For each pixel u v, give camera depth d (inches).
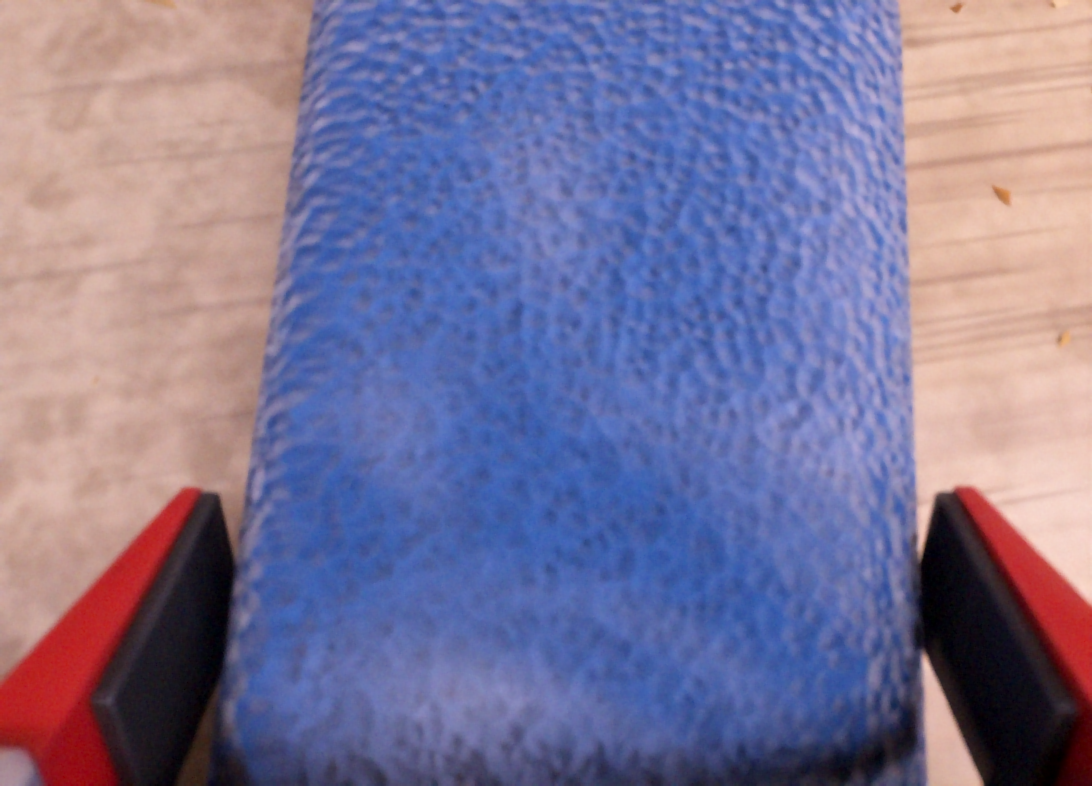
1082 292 5.49
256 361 4.97
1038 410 5.29
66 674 3.19
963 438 5.21
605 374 3.80
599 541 3.64
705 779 3.46
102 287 5.00
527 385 3.77
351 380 3.76
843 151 4.13
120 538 4.69
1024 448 5.22
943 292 5.42
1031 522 5.12
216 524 4.12
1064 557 5.09
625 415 3.77
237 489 4.80
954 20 5.88
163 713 3.57
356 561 3.57
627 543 3.64
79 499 4.72
